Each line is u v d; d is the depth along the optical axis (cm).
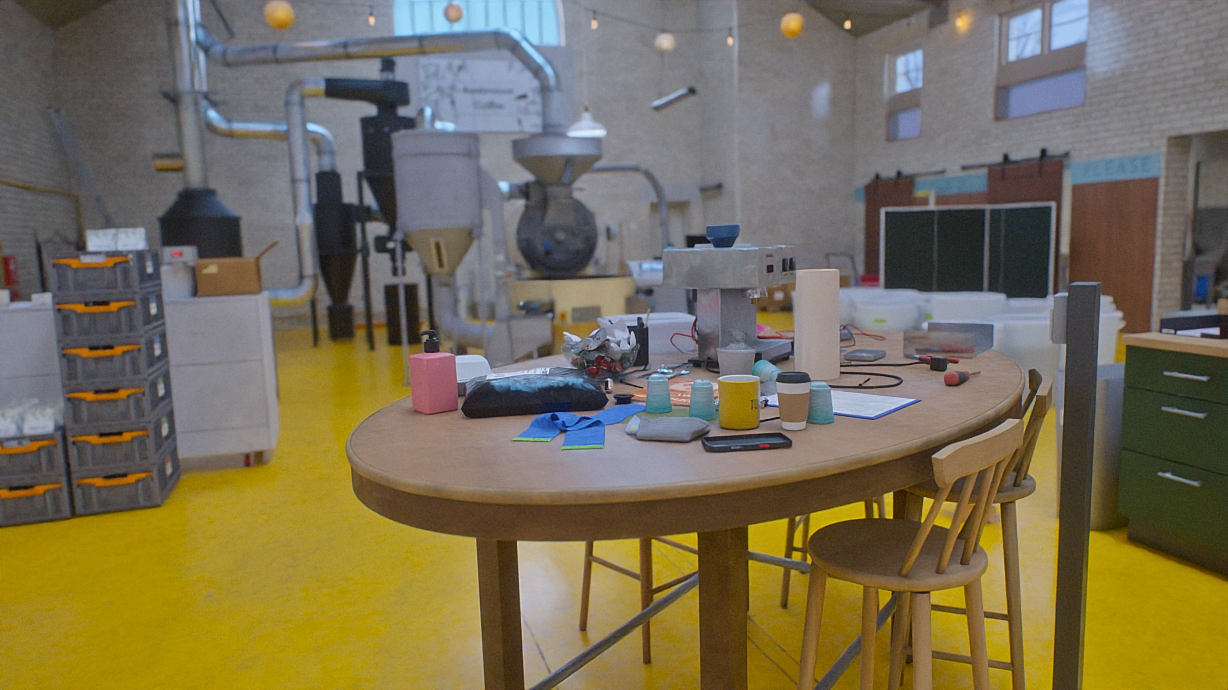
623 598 319.2
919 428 156.3
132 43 1299.6
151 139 1323.2
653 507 127.0
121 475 459.1
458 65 1447.2
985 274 1107.0
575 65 1511.8
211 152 1351.1
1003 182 1174.4
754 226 1482.7
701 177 1609.9
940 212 1082.5
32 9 1165.7
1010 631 208.0
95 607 327.0
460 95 1454.3
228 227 1052.5
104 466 440.9
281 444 587.9
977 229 1096.2
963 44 1240.6
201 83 1074.1
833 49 1487.5
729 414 159.6
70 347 430.2
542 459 143.3
